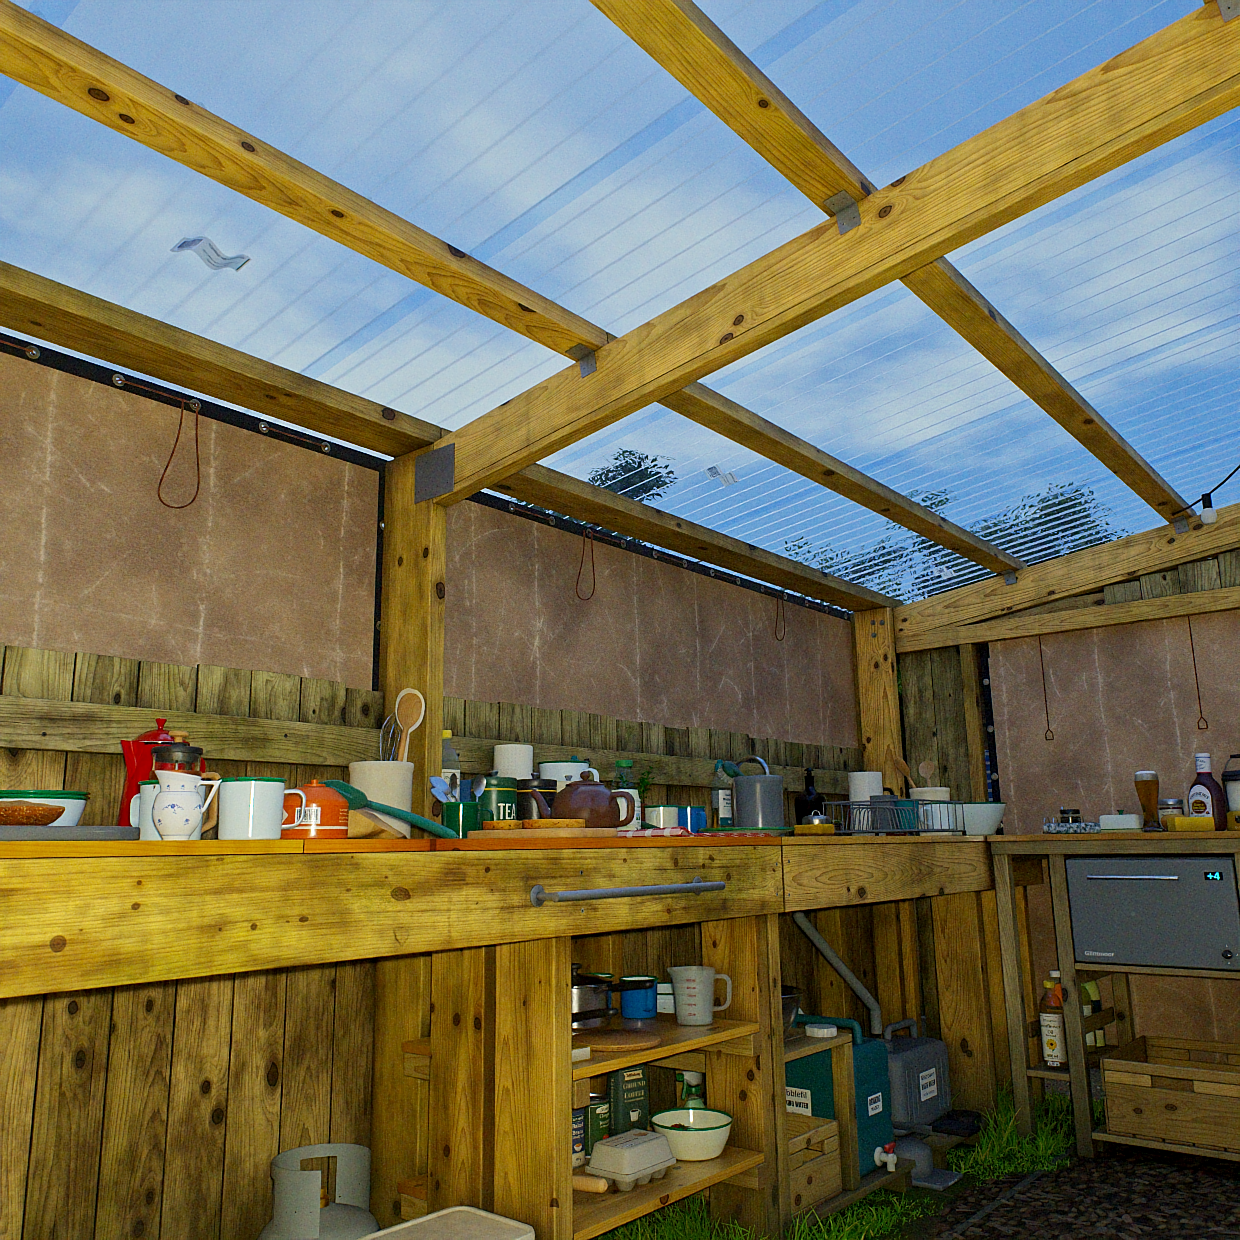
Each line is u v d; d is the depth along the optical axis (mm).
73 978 1188
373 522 2502
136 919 1251
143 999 1898
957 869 3109
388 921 1527
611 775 2920
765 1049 2293
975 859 3223
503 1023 1892
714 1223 2285
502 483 2719
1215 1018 3371
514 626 2820
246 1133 2010
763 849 2316
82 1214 1771
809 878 2455
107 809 1898
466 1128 1912
